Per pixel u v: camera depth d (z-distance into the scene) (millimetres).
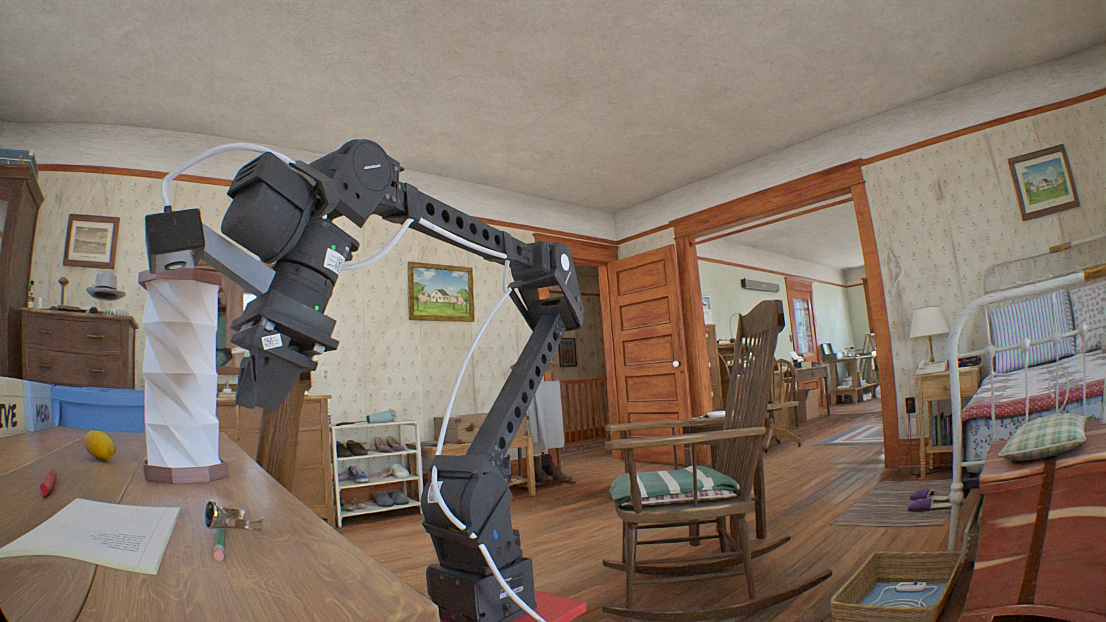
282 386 359
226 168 3138
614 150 3985
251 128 3100
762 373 1705
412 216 536
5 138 1898
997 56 2351
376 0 2130
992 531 889
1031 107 2371
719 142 3907
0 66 1507
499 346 4343
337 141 3458
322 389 3354
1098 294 1847
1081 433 720
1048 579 690
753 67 2863
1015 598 748
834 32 2468
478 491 539
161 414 540
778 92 3149
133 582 196
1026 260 2519
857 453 3934
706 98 3231
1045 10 1680
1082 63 1920
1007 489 874
